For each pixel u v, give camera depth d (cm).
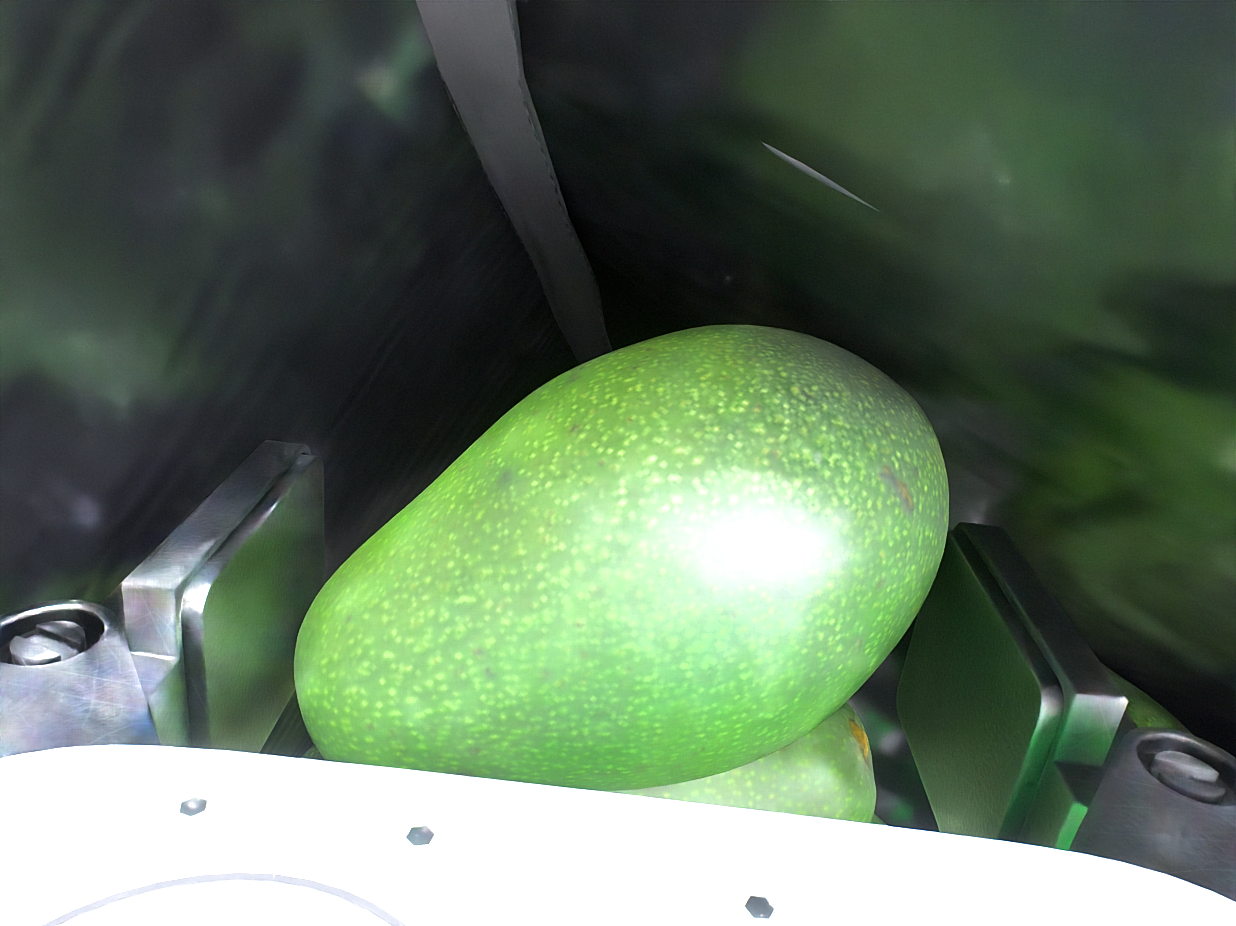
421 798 6.4
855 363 12.1
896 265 10.2
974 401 12.3
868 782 15.2
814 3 7.5
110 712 7.8
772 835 6.4
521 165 13.7
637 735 10.7
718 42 8.5
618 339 20.0
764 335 12.0
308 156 11.5
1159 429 10.0
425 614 10.7
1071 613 18.4
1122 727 10.1
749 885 5.9
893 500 10.8
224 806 5.9
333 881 5.5
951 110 7.6
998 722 10.3
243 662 10.7
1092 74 6.5
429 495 11.9
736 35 8.4
